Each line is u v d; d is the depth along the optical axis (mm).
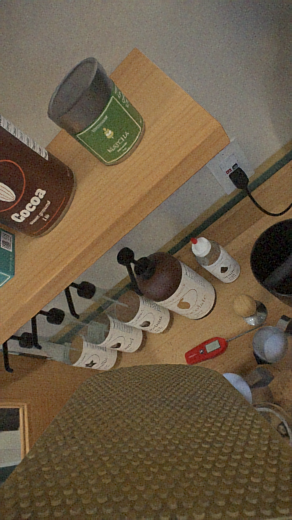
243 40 443
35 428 728
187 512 74
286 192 699
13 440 1552
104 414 138
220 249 689
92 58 265
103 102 263
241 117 536
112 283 751
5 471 1608
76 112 257
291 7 433
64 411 146
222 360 666
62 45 373
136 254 704
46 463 100
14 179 289
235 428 118
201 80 463
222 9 405
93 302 781
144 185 275
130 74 374
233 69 468
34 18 346
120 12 369
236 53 453
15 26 345
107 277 727
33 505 79
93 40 380
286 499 76
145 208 285
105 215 294
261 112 543
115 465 97
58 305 740
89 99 253
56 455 104
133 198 278
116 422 130
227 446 103
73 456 104
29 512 76
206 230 714
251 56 464
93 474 92
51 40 365
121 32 384
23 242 376
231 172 614
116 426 126
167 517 72
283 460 94
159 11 382
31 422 733
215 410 136
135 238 664
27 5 336
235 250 749
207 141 255
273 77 502
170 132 282
